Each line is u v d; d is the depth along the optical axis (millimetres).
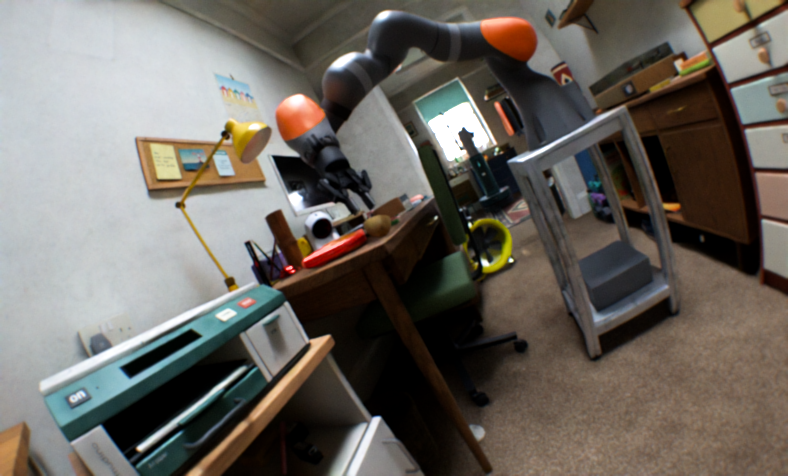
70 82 537
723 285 470
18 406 159
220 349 388
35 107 410
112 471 115
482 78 4906
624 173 1360
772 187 246
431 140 5329
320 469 387
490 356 1093
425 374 554
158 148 823
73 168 515
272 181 1411
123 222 627
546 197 726
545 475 420
